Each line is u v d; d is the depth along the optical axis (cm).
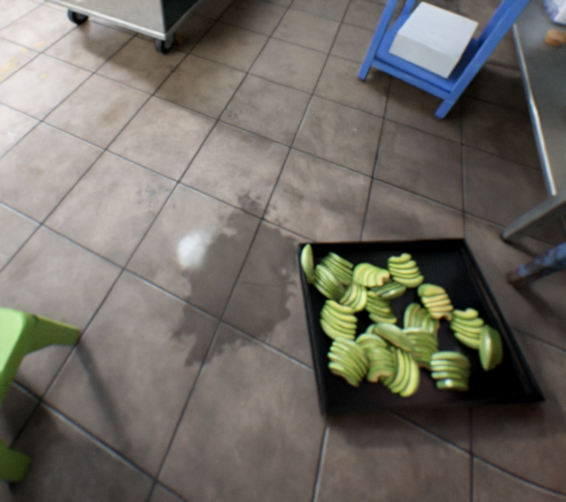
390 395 79.5
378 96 148.9
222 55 162.6
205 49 165.0
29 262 96.0
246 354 84.2
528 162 128.7
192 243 102.1
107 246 100.2
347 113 141.2
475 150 131.3
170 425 74.9
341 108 143.0
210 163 121.6
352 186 118.1
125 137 127.3
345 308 89.0
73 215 106.0
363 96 148.5
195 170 119.4
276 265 99.1
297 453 73.0
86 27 172.4
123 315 88.5
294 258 100.7
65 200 109.2
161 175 117.4
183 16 148.4
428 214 112.3
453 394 80.3
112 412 75.8
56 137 125.7
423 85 136.4
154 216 107.2
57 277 93.8
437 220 111.0
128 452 71.9
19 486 67.8
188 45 166.5
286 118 137.7
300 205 112.3
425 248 103.4
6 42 161.3
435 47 133.2
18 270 94.4
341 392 79.4
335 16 190.7
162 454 71.9
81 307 89.2
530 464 73.5
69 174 115.7
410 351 83.6
